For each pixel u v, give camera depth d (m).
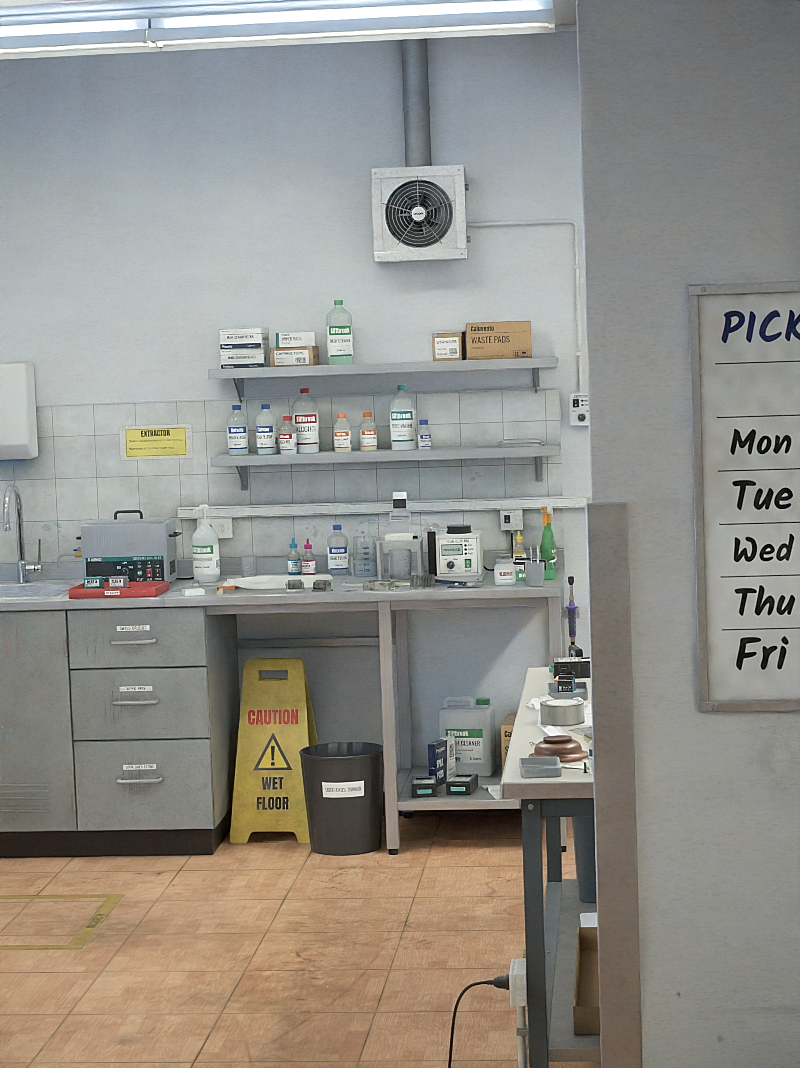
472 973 6.360
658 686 3.258
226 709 8.143
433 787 7.836
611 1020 3.299
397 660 8.324
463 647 8.349
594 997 5.313
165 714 7.803
